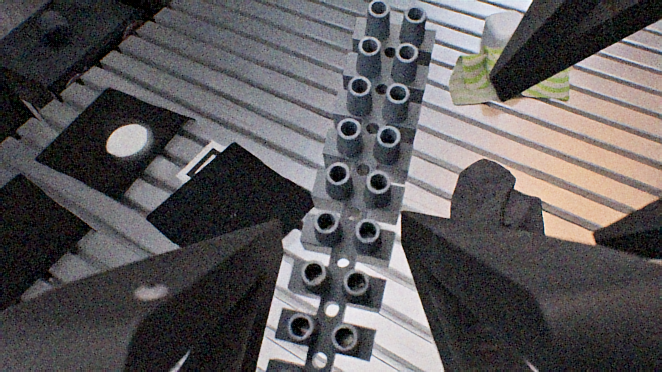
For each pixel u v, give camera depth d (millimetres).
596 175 501
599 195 489
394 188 129
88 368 54
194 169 542
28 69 1304
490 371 92
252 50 644
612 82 569
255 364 105
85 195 534
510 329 65
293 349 438
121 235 517
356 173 131
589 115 550
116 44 1358
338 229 118
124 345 55
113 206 523
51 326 58
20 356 55
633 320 54
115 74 656
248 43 653
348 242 125
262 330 111
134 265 84
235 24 677
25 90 1377
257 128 569
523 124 544
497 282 68
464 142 539
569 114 547
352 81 128
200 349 99
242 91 604
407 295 446
